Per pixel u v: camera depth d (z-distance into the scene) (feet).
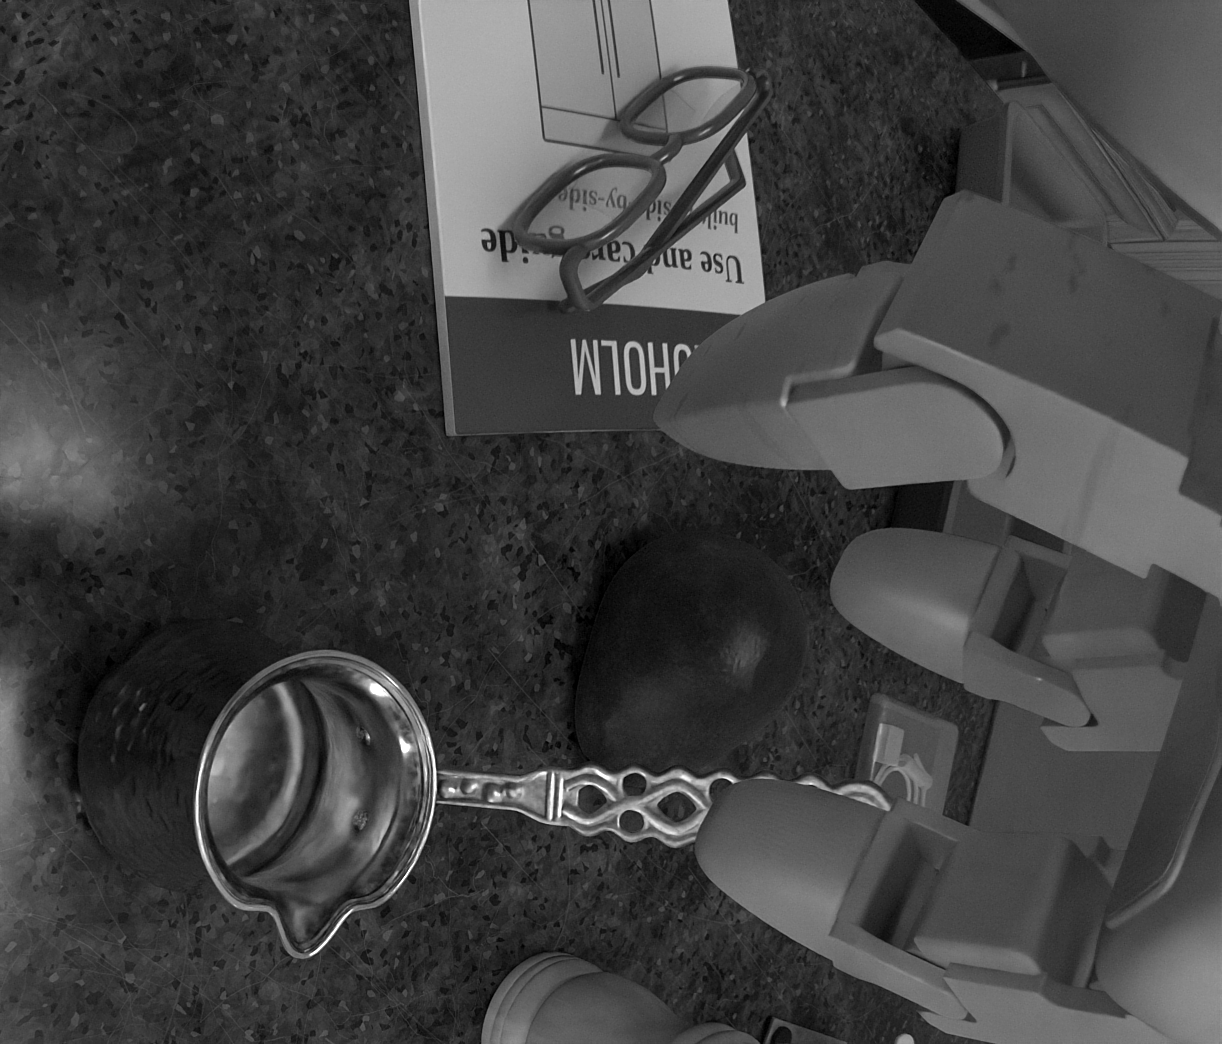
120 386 1.064
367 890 1.018
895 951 0.619
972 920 0.563
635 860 1.492
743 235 1.409
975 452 0.405
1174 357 0.348
